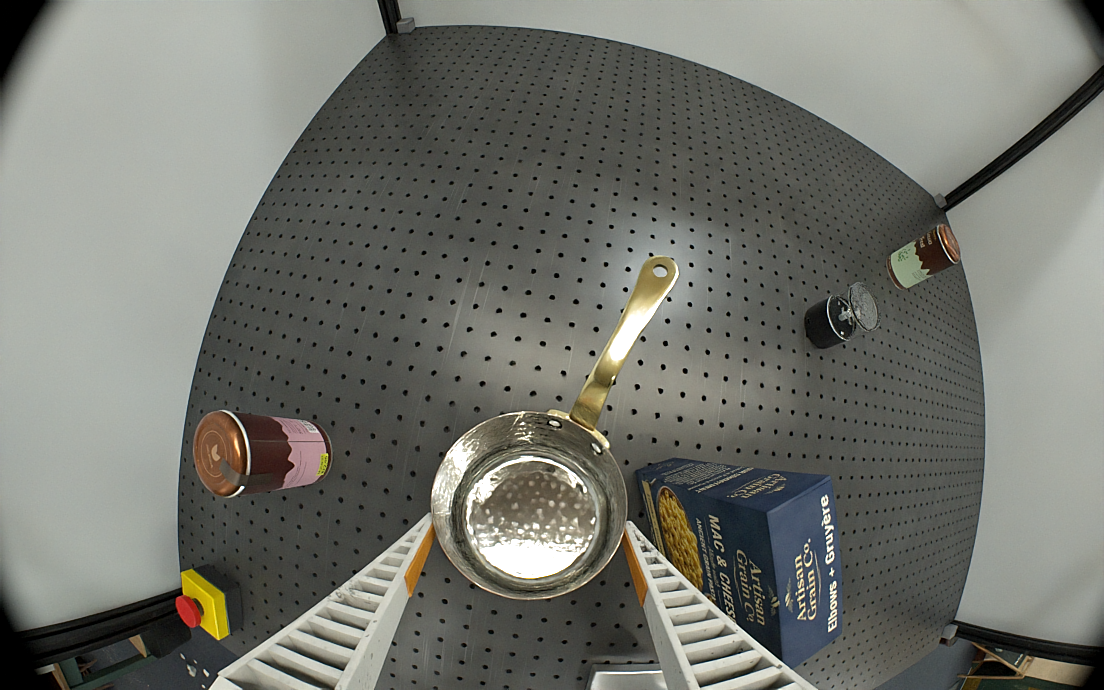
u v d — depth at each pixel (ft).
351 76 1.441
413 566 0.358
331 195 1.219
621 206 1.304
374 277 1.145
